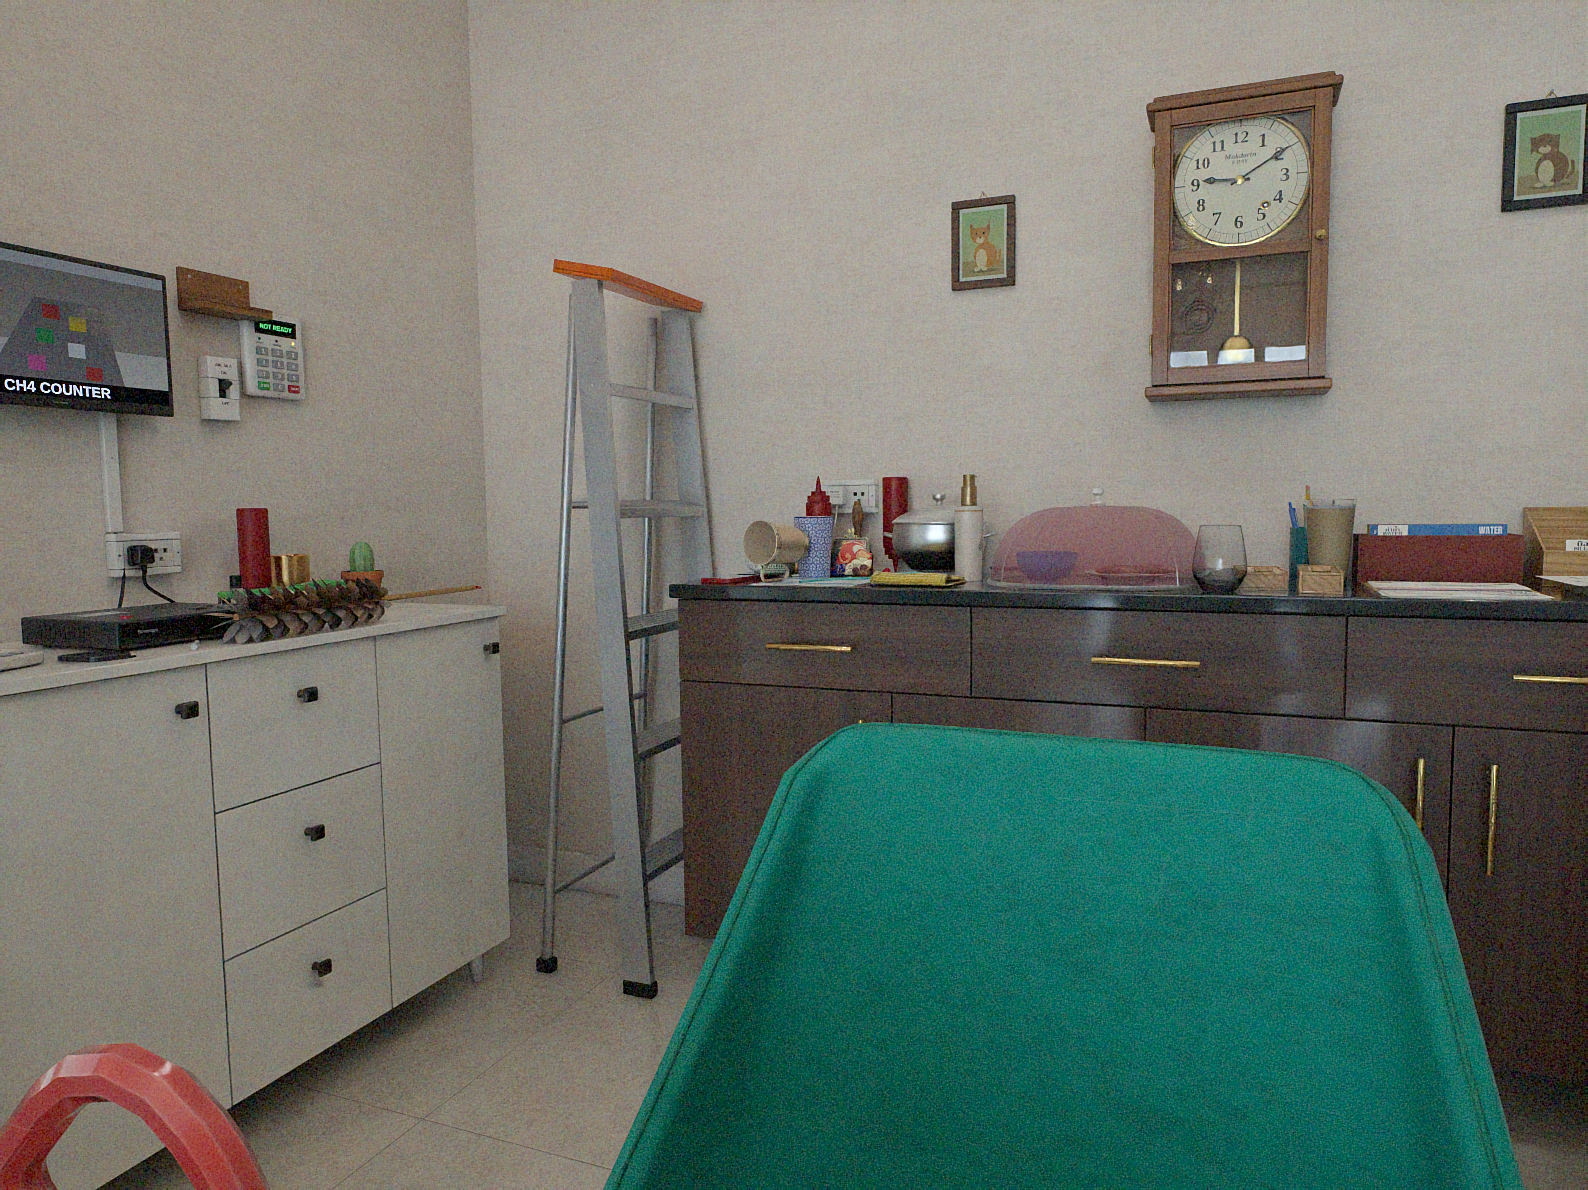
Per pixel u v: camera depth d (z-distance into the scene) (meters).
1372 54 1.922
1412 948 0.513
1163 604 1.711
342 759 1.792
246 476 2.088
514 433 2.712
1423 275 1.920
